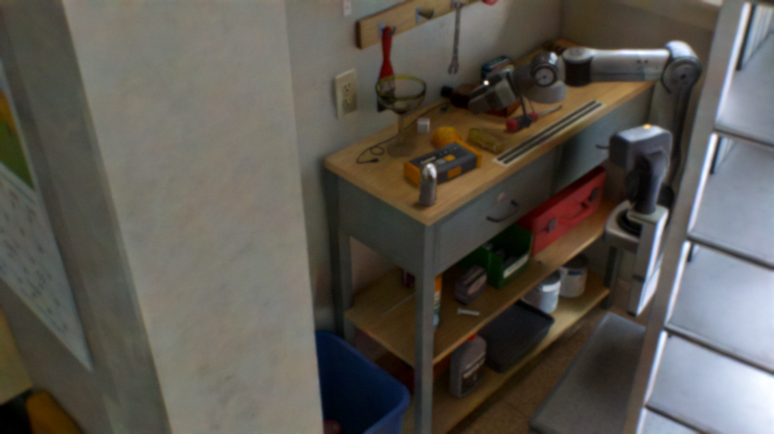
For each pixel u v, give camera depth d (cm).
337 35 187.5
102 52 53.7
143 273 63.9
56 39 53.2
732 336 181.6
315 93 190.1
